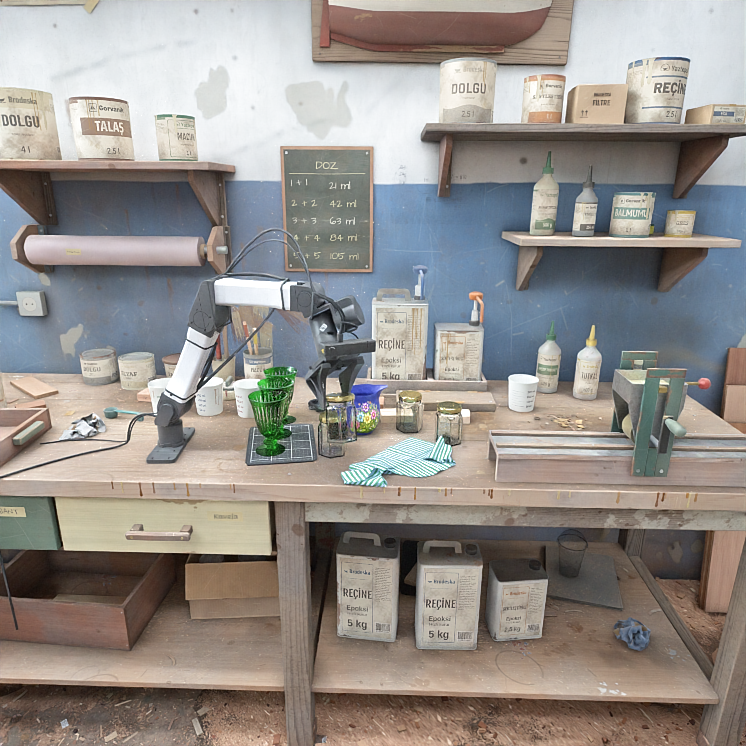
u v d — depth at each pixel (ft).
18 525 4.468
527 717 5.520
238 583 5.585
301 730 5.090
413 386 5.989
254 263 6.404
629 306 6.431
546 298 6.430
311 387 4.220
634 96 5.115
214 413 5.511
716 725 4.956
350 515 4.409
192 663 5.236
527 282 6.322
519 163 5.997
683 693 4.957
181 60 5.787
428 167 6.036
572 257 6.282
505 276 6.367
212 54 5.762
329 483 4.253
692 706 5.639
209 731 5.364
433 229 6.232
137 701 5.686
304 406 5.766
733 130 4.971
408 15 5.278
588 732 5.353
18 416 5.124
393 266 6.369
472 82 5.037
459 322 6.545
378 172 6.066
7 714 5.536
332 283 6.449
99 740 5.282
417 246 6.294
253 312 6.572
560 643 5.497
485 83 5.071
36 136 5.346
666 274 6.149
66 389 6.207
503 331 6.563
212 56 5.768
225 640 5.506
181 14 5.660
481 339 5.881
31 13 5.695
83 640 5.381
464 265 6.343
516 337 6.581
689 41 5.604
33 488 4.308
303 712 5.024
